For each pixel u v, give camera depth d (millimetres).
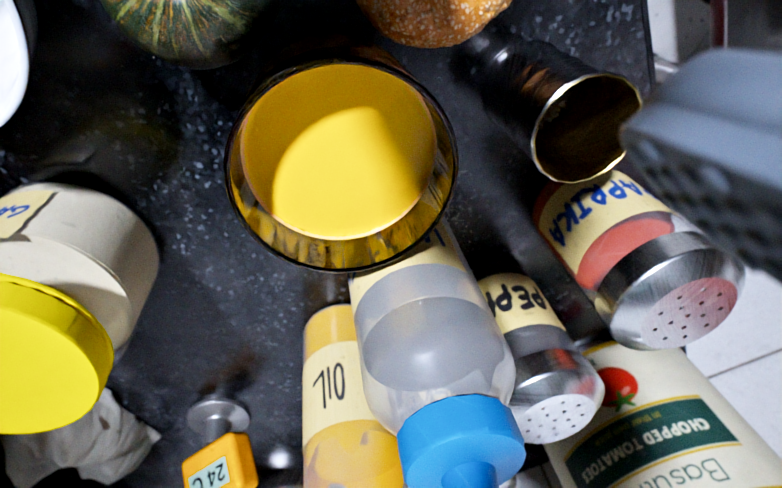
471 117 265
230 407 383
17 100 169
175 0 163
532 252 332
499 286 307
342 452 264
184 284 308
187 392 372
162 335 332
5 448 337
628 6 240
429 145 184
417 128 179
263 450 435
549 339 310
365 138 179
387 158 185
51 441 339
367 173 188
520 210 309
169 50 176
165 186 265
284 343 353
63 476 418
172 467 432
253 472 350
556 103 259
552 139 249
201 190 270
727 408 345
